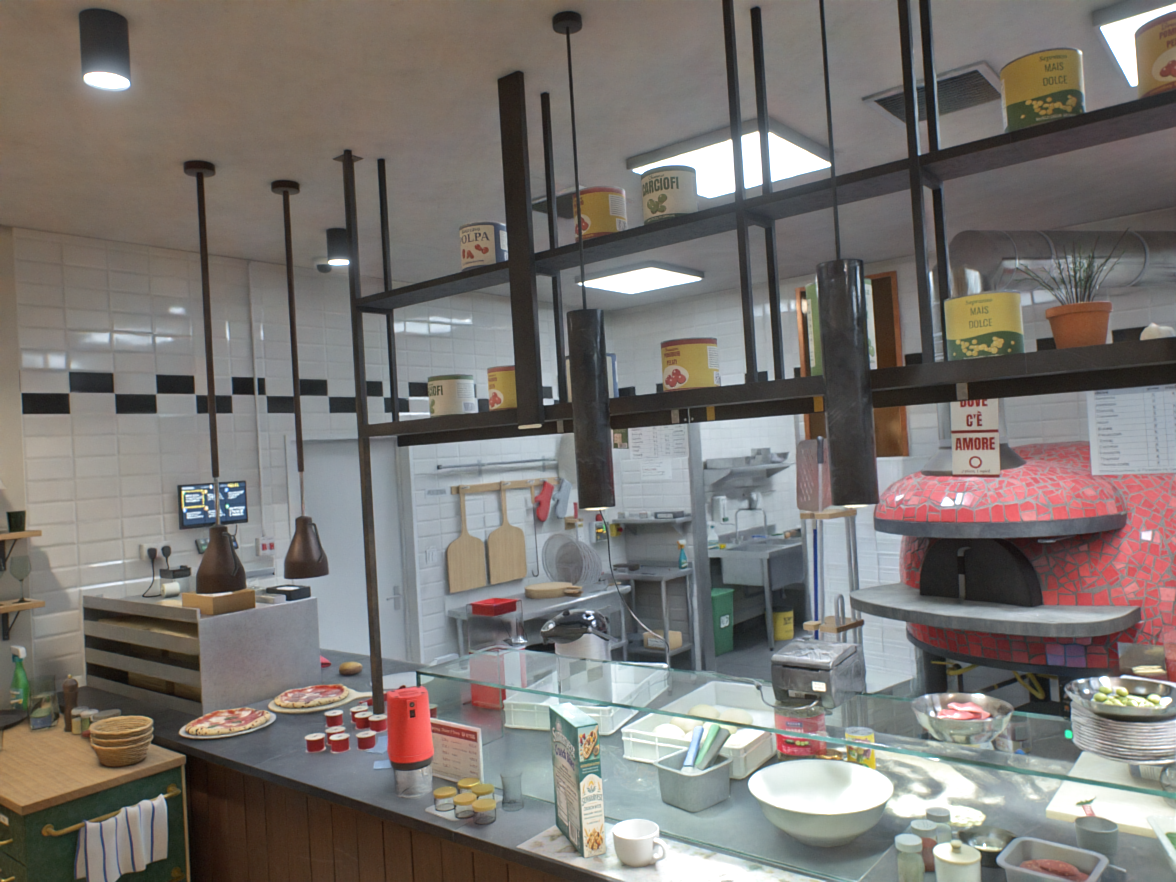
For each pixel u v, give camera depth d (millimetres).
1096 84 3082
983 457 2069
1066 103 1816
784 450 9709
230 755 2942
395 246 4758
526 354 2687
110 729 3100
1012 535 3550
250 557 4771
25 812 2657
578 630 3099
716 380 2414
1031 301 5407
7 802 2722
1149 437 1862
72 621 4072
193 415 4574
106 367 4256
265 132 3054
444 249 4893
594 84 2823
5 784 2852
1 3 2141
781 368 2360
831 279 1883
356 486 5458
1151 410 1859
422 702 2467
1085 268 1806
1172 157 4003
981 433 2071
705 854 2015
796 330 6375
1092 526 3553
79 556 4112
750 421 9155
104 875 2753
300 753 2918
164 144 3106
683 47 2601
